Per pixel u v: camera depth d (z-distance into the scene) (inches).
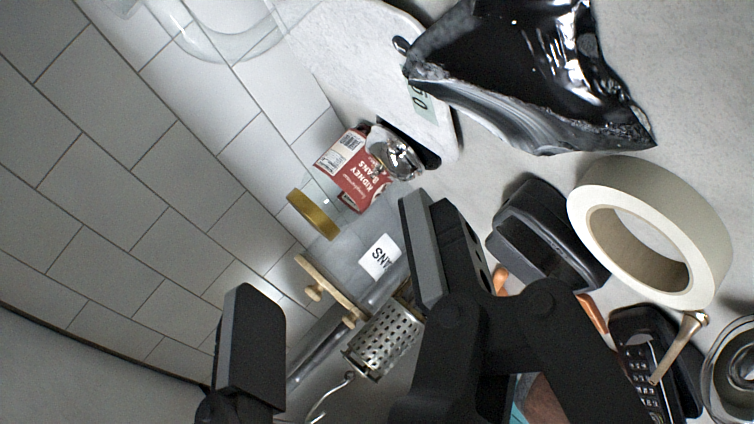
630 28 7.43
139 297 22.72
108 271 20.52
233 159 22.65
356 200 22.13
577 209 12.01
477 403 4.24
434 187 23.48
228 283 27.03
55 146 15.71
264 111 22.40
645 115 8.86
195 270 24.65
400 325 26.69
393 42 12.74
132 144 18.29
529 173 14.94
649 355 14.39
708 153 8.11
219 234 24.58
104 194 18.46
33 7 12.35
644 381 14.87
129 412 20.16
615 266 12.72
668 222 9.18
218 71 19.42
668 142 8.88
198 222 23.13
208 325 27.66
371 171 22.10
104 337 22.19
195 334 27.23
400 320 26.72
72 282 19.24
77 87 15.22
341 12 13.70
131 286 21.99
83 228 18.44
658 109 8.42
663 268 11.99
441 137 15.94
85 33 14.34
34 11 12.46
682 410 13.90
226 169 22.67
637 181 9.72
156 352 25.58
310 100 24.04
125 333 23.16
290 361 37.36
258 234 26.68
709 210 9.09
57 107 15.00
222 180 22.85
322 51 17.52
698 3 5.87
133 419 19.94
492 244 18.54
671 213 9.12
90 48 14.80
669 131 8.62
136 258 21.41
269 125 23.09
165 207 21.21
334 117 25.89
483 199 19.82
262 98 21.89
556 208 14.06
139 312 23.20
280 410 5.52
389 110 17.47
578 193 11.35
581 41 8.15
